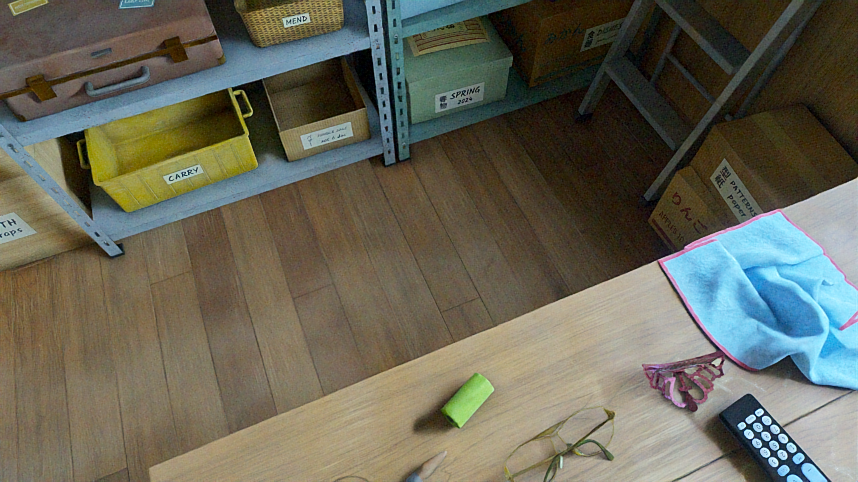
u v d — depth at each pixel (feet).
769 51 4.111
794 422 2.188
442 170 5.838
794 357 2.243
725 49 4.367
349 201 5.645
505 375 2.293
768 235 2.602
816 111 4.527
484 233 5.433
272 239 5.420
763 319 2.397
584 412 2.213
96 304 5.077
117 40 3.817
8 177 4.446
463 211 5.569
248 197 5.681
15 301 5.100
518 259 5.282
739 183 4.315
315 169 5.469
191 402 4.610
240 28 4.529
